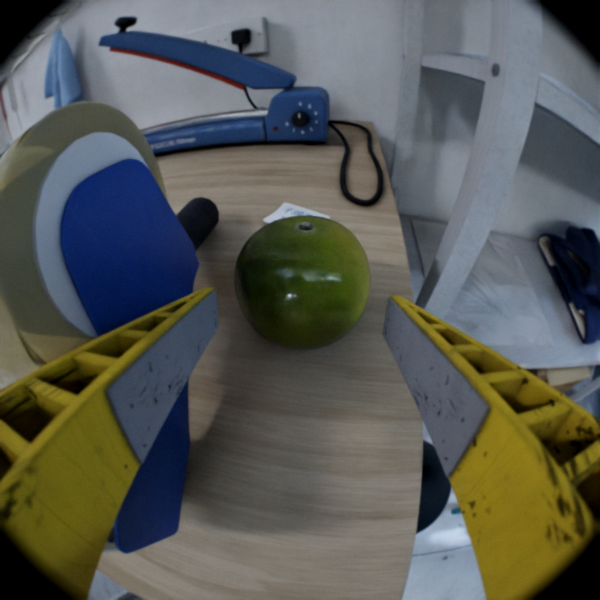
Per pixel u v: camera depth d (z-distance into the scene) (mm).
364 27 310
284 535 90
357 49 354
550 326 399
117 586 115
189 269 135
